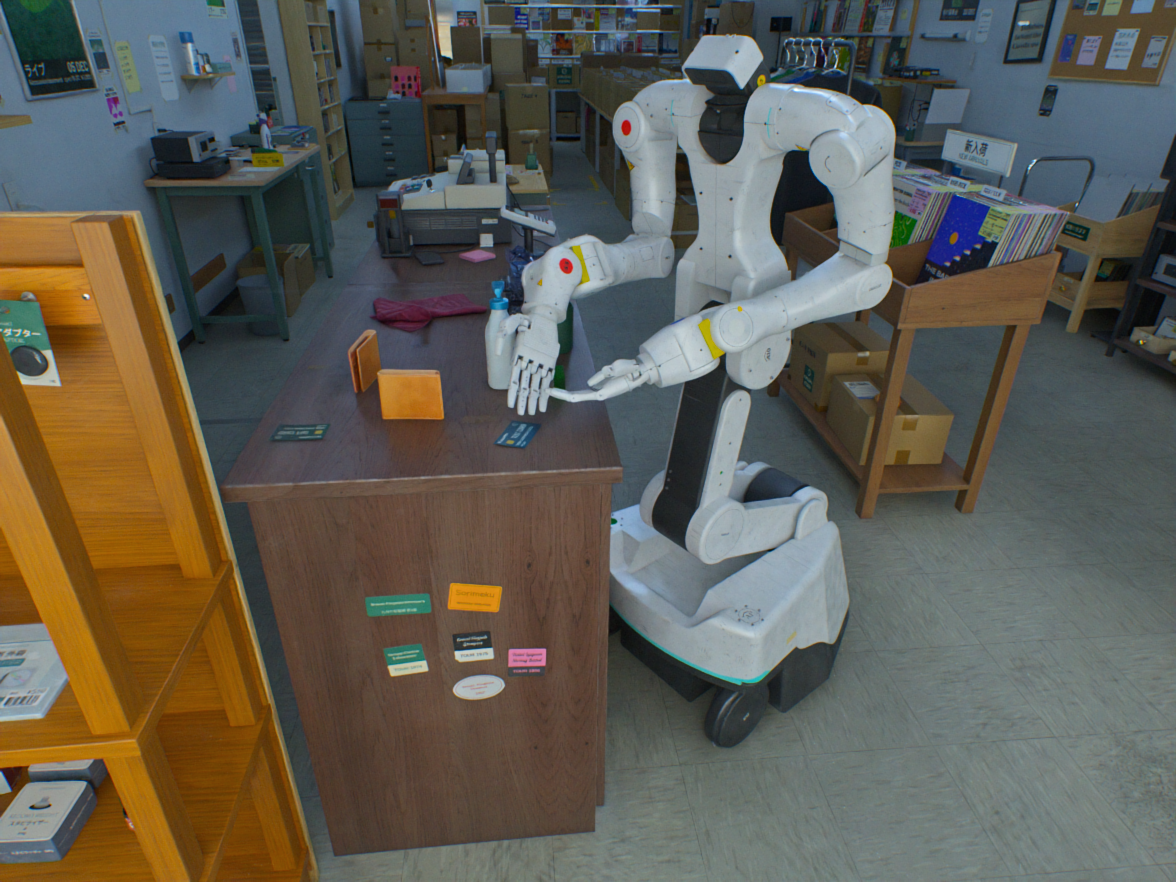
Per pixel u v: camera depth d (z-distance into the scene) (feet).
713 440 5.155
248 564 7.716
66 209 9.762
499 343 3.928
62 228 2.820
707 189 4.552
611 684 6.295
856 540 8.098
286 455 3.831
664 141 4.889
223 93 15.342
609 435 4.029
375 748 4.551
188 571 3.444
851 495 8.888
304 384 4.608
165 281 12.388
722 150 4.377
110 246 2.744
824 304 4.311
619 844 5.063
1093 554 7.903
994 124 17.641
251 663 3.904
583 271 4.311
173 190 11.977
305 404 4.359
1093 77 14.643
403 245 7.167
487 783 4.800
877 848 5.052
